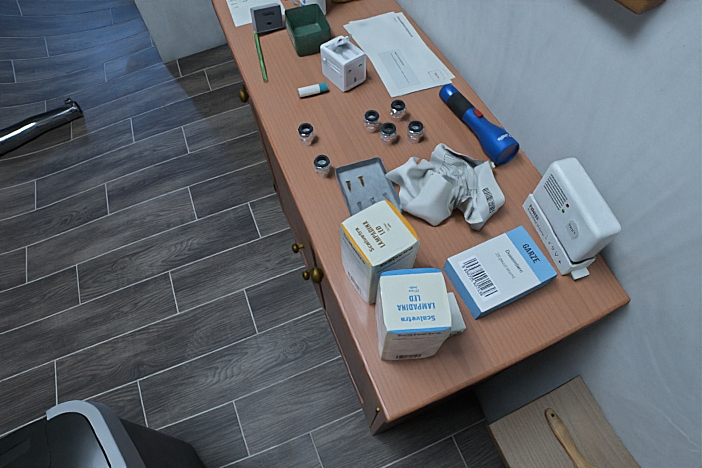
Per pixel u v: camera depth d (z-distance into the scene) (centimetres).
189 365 130.0
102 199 161.9
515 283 47.1
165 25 184.5
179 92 190.3
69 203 161.6
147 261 148.0
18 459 65.5
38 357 131.5
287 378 127.6
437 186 51.0
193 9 184.0
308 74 69.1
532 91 54.8
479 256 48.8
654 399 52.0
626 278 49.8
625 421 58.9
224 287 142.5
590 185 45.0
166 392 126.0
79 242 152.6
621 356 55.2
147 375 128.6
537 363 80.2
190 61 201.2
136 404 124.1
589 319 47.8
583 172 45.9
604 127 44.9
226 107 184.2
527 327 47.6
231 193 161.4
